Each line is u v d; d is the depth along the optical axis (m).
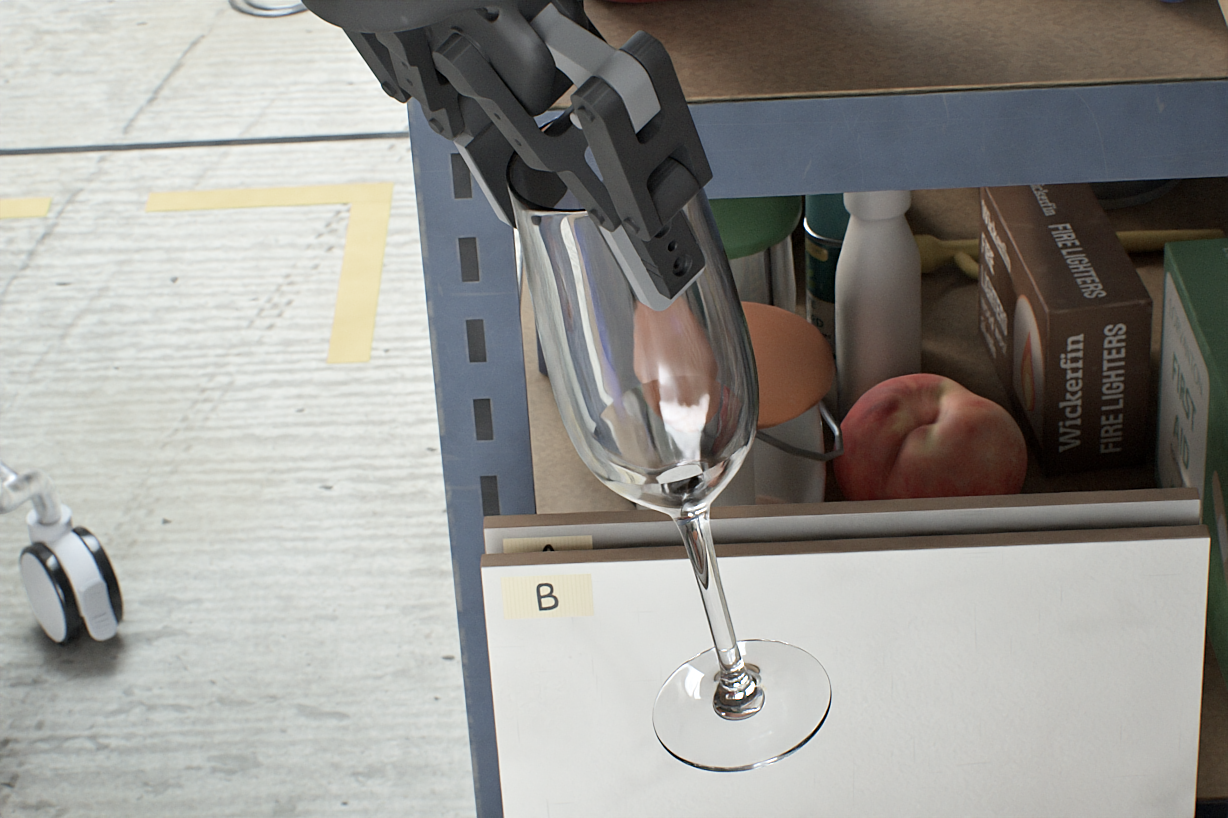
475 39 0.811
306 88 4.115
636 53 0.784
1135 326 1.611
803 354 1.427
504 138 0.895
